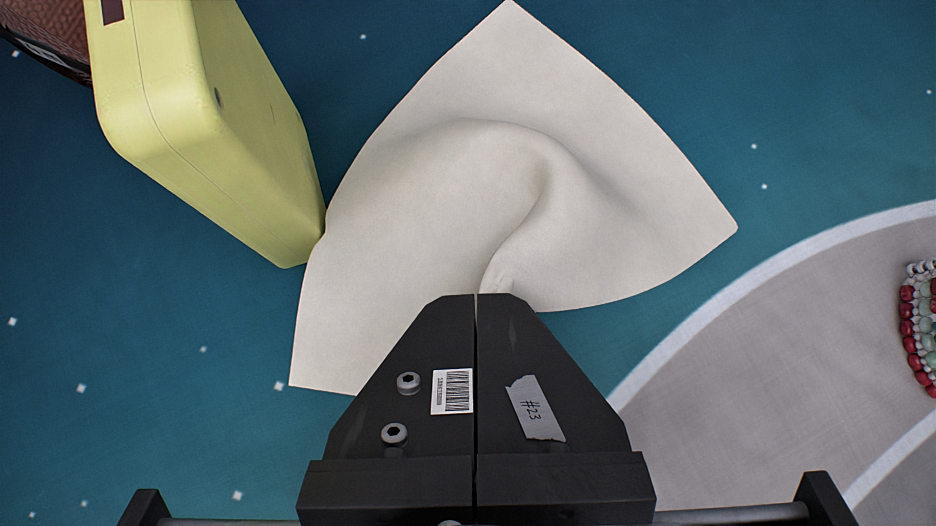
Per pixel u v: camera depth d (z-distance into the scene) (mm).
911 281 241
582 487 111
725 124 265
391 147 238
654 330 244
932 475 231
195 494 226
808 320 246
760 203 257
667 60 272
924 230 256
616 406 237
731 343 243
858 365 242
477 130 216
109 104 117
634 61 271
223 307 243
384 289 217
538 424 135
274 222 185
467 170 216
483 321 172
